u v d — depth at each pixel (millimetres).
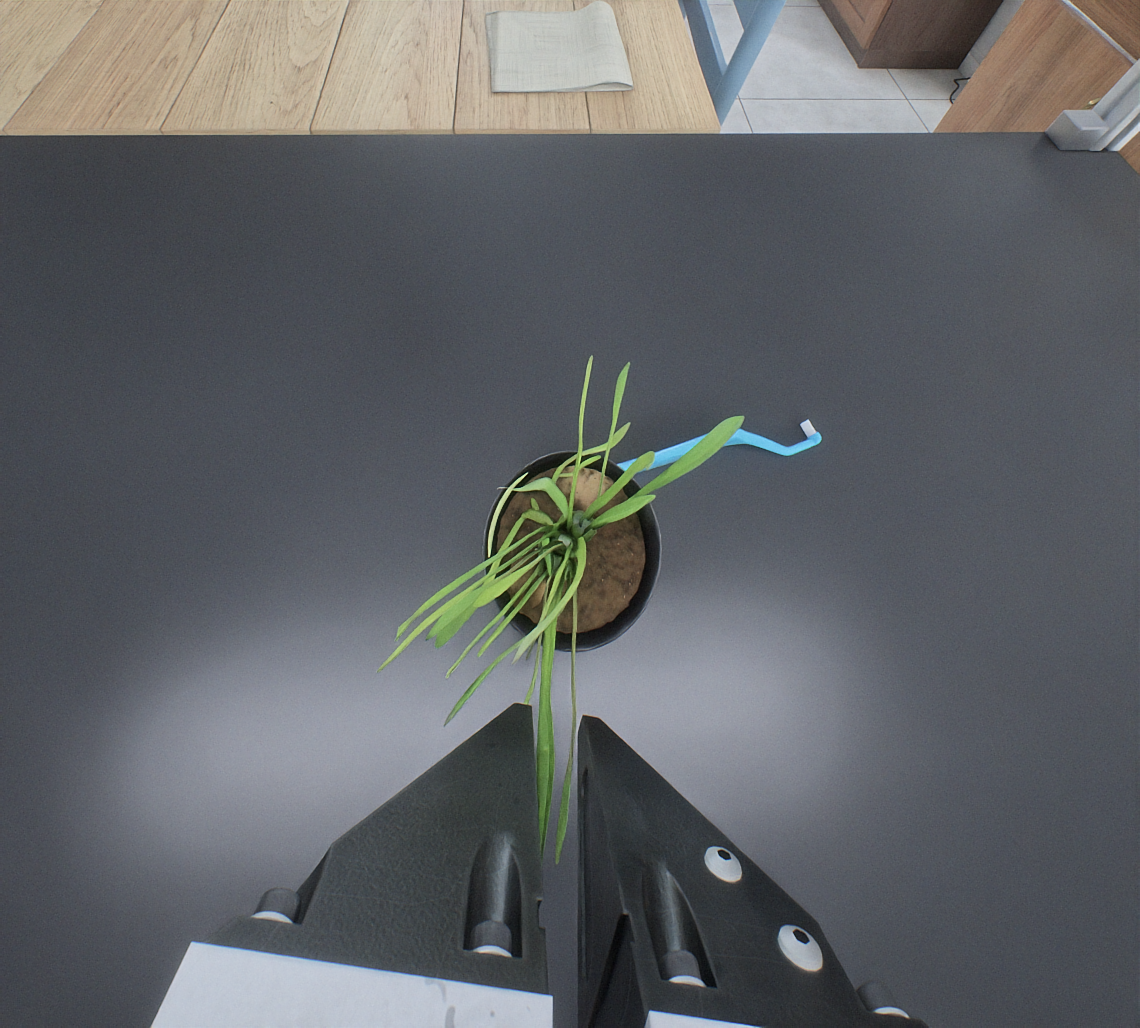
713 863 94
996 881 242
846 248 451
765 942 83
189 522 305
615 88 684
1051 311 426
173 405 342
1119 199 505
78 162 455
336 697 264
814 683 279
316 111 629
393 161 478
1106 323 422
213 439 332
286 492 317
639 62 722
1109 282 446
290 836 236
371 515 312
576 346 383
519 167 483
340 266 411
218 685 264
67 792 240
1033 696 282
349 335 378
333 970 66
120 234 415
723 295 416
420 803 95
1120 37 1163
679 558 309
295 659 272
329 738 256
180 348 365
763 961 80
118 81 638
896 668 285
